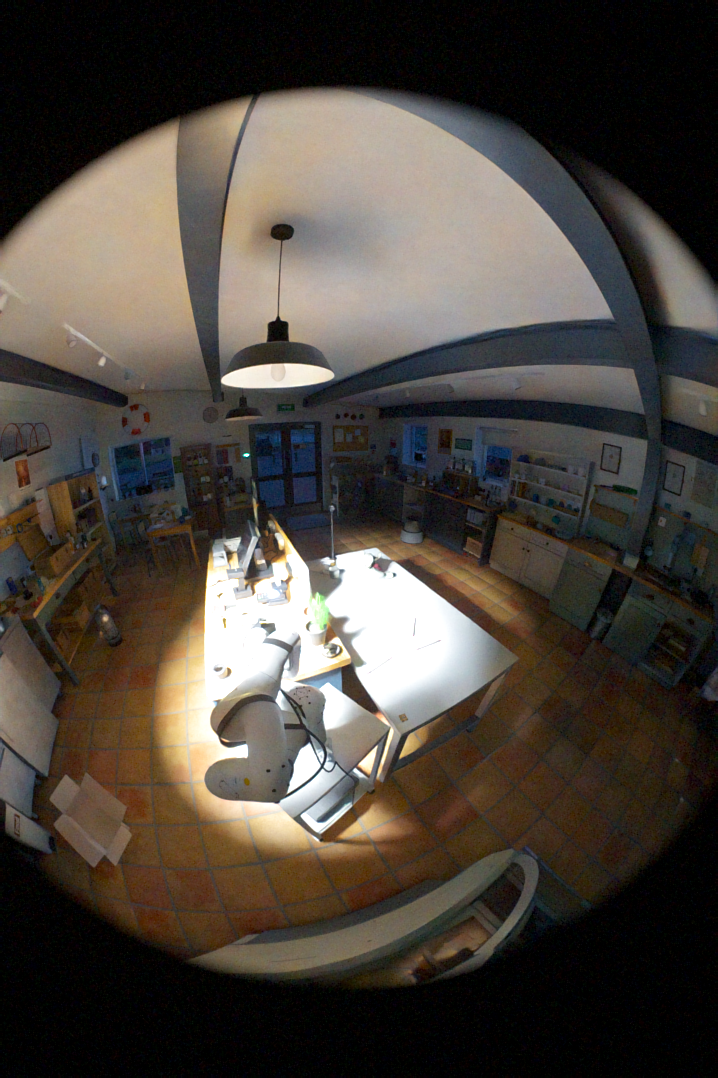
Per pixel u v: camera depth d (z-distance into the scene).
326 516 5.925
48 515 2.094
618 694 1.249
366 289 1.135
